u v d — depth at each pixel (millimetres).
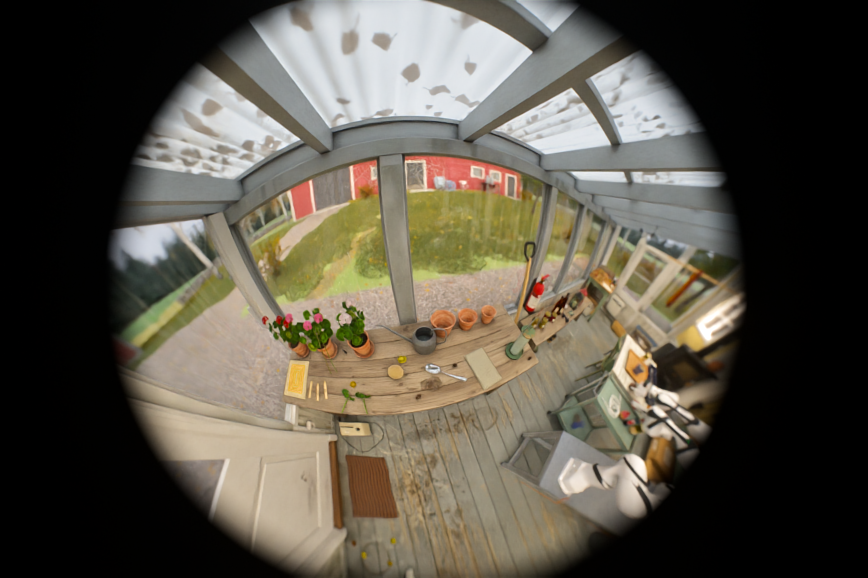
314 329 630
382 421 984
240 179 202
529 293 1176
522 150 483
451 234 4093
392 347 844
